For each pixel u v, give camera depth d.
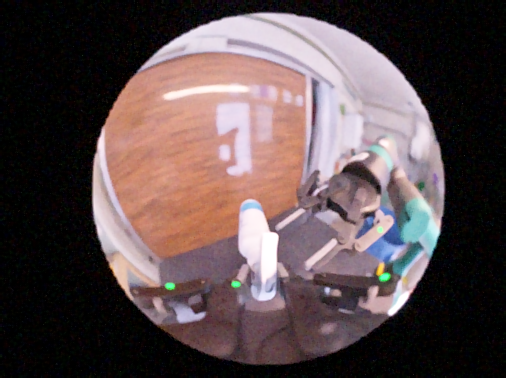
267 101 0.412
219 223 0.541
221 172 0.447
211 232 0.533
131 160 0.185
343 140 1.434
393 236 0.650
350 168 0.127
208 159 0.393
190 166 0.360
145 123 0.176
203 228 0.495
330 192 0.120
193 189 0.401
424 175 0.725
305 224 0.701
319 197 0.125
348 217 0.092
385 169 0.094
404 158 1.312
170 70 0.119
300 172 0.741
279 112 0.470
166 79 0.136
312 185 0.149
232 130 0.397
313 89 1.207
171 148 0.288
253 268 0.104
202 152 0.368
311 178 0.155
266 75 0.338
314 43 0.396
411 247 0.094
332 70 0.762
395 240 0.588
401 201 0.083
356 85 1.207
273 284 0.070
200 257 0.467
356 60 0.442
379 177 0.091
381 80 0.512
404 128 0.968
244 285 0.061
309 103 0.518
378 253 0.532
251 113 0.404
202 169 0.394
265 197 0.652
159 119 0.210
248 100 0.369
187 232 0.446
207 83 0.247
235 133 0.410
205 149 0.370
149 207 0.292
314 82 0.988
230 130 0.393
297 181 0.762
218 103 0.314
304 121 0.577
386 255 0.465
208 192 0.447
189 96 0.238
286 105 0.470
